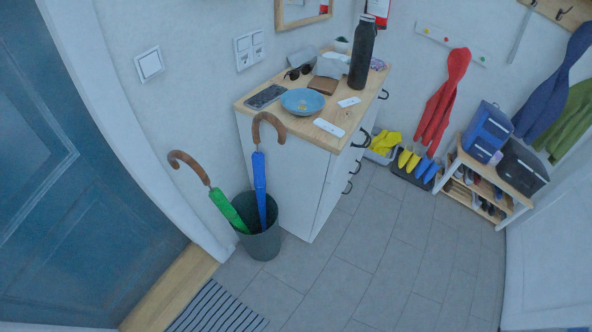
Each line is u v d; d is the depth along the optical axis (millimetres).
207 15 396
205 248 870
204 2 363
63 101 303
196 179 663
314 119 578
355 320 872
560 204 520
